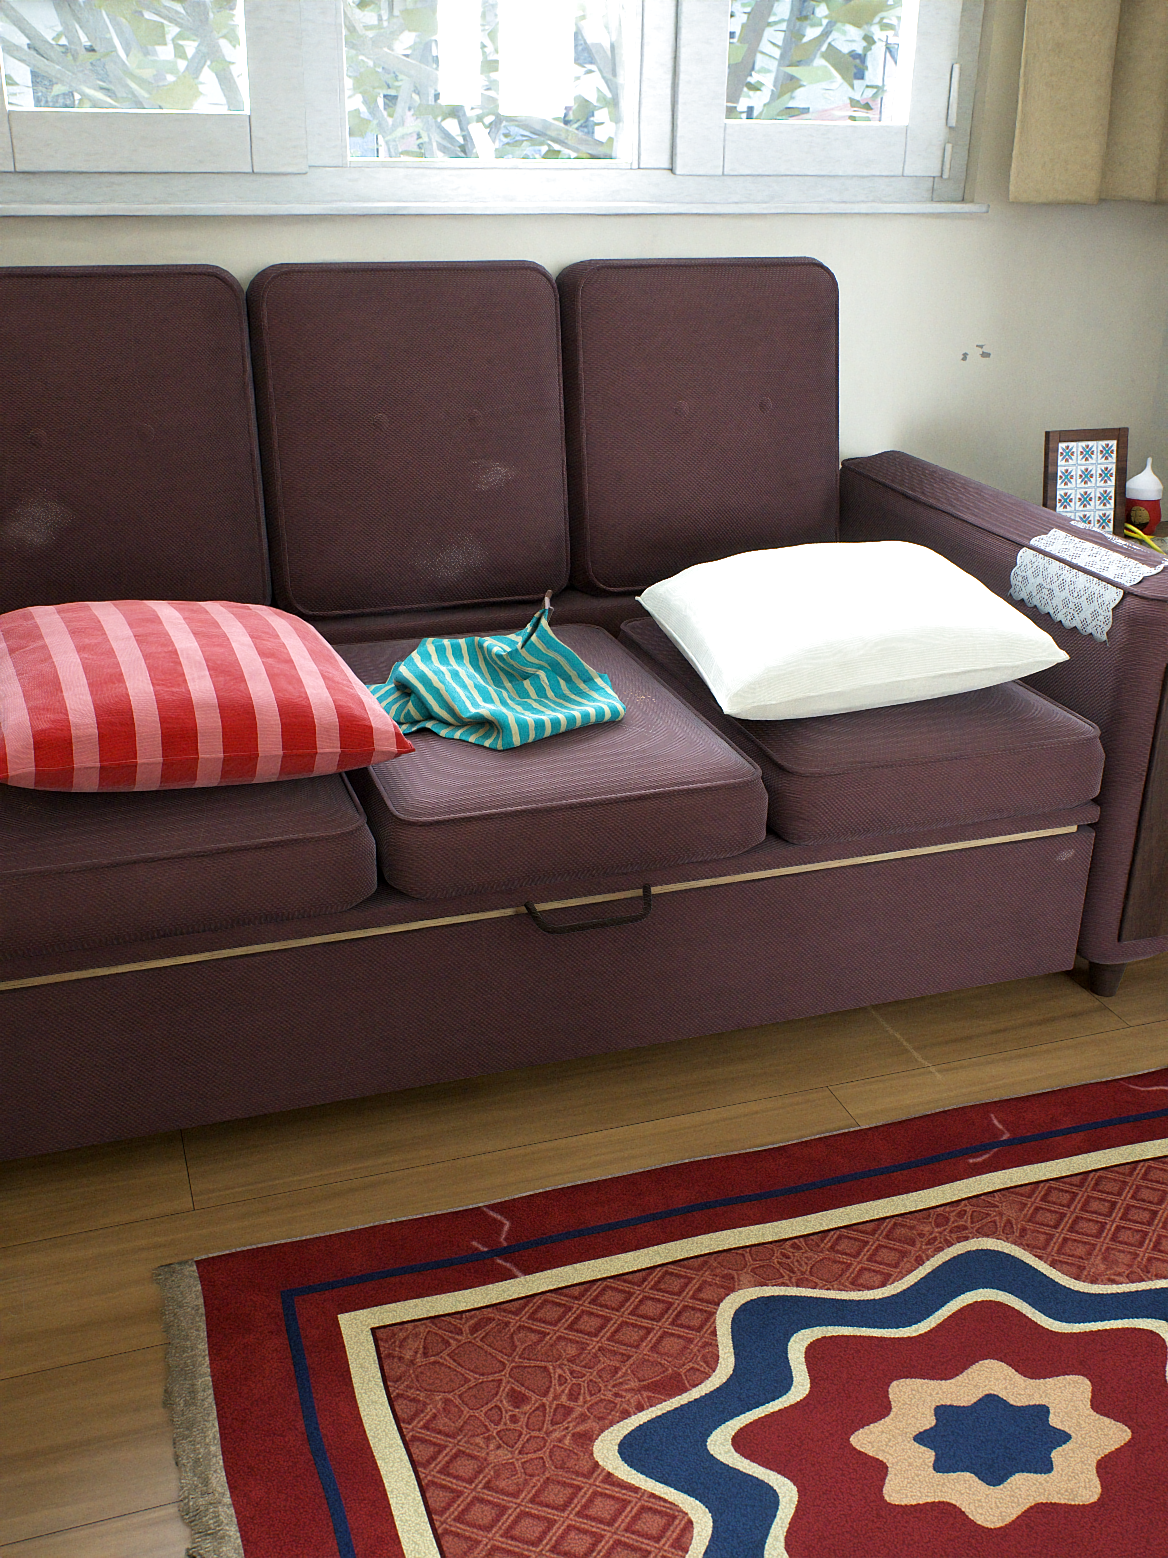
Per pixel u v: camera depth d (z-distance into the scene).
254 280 2.129
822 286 2.356
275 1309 1.515
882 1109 1.846
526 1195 1.680
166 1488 1.324
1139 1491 1.331
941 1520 1.300
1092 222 2.597
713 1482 1.332
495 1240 1.612
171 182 2.142
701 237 2.387
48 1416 1.394
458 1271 1.569
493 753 1.723
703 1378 1.442
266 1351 1.463
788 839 1.792
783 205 2.359
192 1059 1.643
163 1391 1.422
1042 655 1.814
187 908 1.547
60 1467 1.342
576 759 1.720
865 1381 1.442
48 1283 1.551
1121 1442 1.380
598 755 1.731
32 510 2.035
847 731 1.818
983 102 2.458
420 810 1.624
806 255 2.454
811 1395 1.425
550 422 2.265
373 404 2.147
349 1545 1.268
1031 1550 1.275
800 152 2.396
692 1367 1.454
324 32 2.133
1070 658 1.954
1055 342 2.661
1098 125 2.346
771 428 2.347
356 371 2.135
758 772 1.739
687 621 1.940
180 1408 1.398
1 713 1.504
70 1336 1.485
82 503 2.047
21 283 2.002
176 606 1.741
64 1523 1.289
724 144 2.354
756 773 1.736
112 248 2.122
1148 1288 1.563
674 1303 1.532
